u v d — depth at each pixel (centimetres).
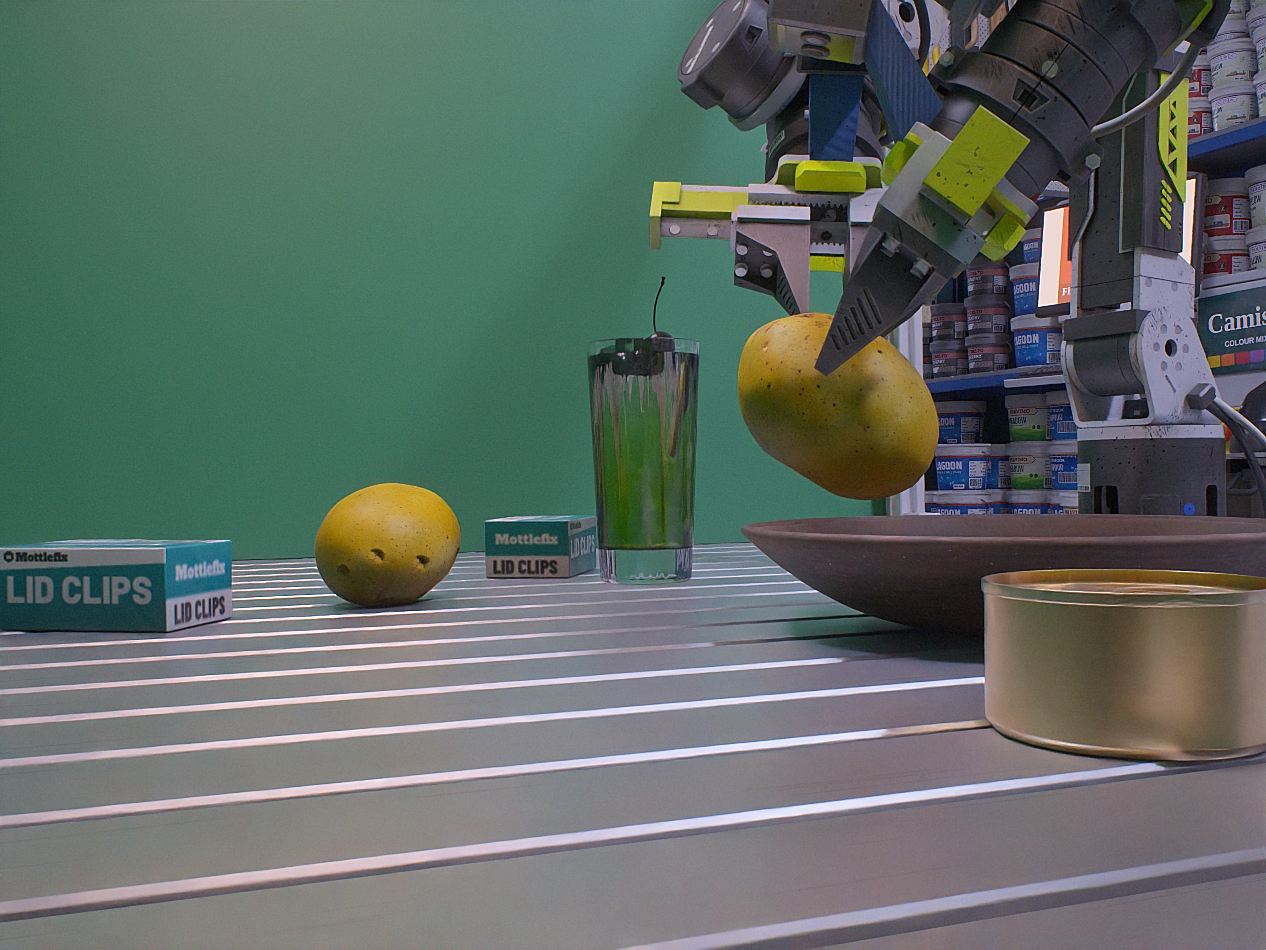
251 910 20.6
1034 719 31.7
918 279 47.6
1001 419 717.2
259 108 109.5
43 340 103.3
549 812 26.3
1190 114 514.7
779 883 21.6
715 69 68.0
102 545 59.7
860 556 48.5
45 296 103.3
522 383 117.9
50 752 32.8
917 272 46.8
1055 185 533.2
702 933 19.3
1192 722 29.9
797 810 26.5
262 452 109.4
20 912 21.1
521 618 62.1
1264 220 517.7
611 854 23.4
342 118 112.0
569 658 48.4
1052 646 31.2
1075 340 85.9
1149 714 30.0
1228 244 537.6
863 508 131.1
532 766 30.7
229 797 28.2
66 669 47.2
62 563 59.0
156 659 50.2
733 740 33.2
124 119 105.5
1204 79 513.7
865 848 23.5
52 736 34.9
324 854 23.6
